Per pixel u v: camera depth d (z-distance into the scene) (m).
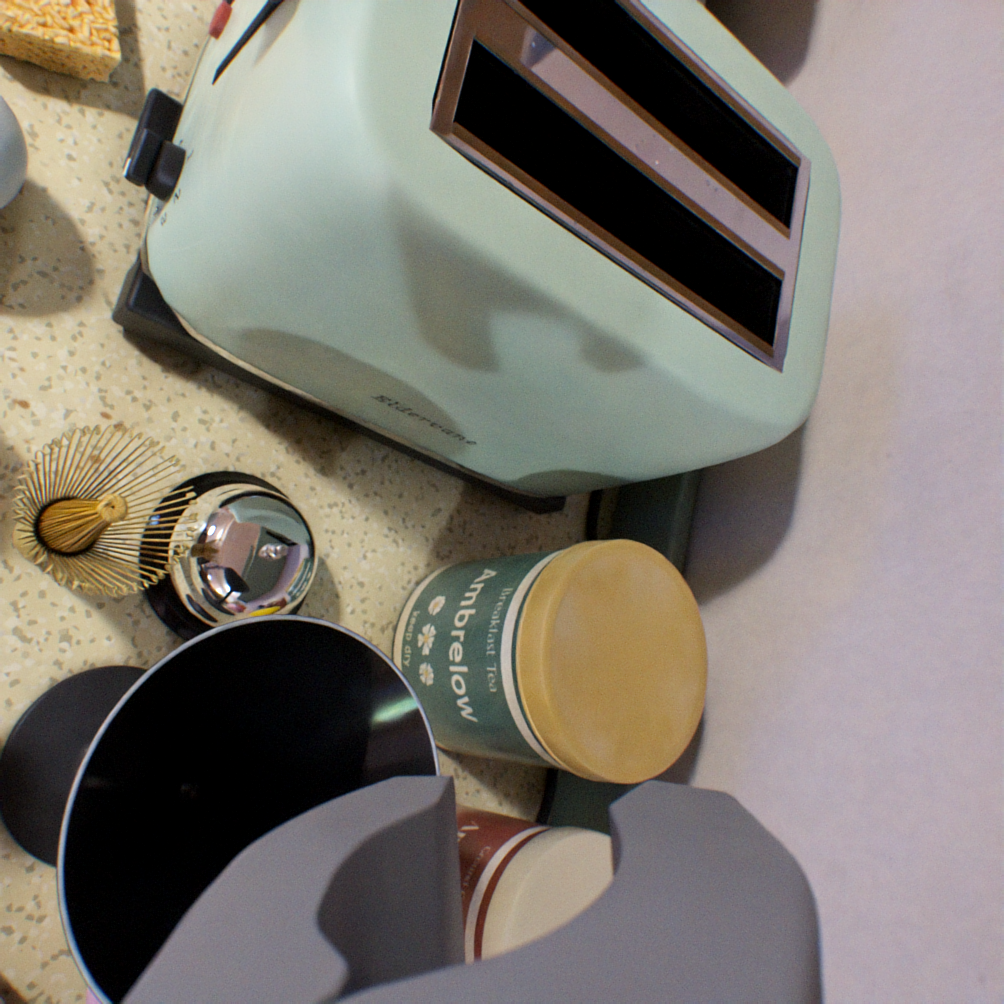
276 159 0.311
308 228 0.321
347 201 0.304
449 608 0.462
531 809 0.537
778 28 0.708
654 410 0.386
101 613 0.410
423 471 0.520
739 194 0.398
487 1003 0.098
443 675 0.453
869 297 0.535
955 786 0.397
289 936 0.112
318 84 0.294
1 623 0.387
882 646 0.445
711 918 0.111
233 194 0.335
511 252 0.319
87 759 0.243
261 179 0.320
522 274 0.322
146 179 0.380
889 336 0.513
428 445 0.474
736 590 0.525
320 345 0.389
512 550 0.552
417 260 0.318
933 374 0.483
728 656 0.511
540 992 0.099
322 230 0.319
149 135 0.379
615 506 0.609
